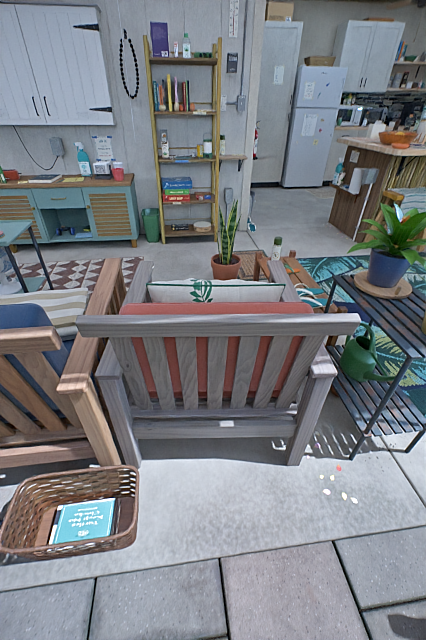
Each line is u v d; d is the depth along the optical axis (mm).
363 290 1119
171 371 921
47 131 2662
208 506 1084
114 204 2714
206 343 812
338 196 3461
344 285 1181
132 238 2931
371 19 4232
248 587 904
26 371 766
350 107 4735
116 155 2842
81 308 1281
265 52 4089
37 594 888
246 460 1225
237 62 2498
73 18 2128
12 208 2631
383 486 1145
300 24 3955
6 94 2332
